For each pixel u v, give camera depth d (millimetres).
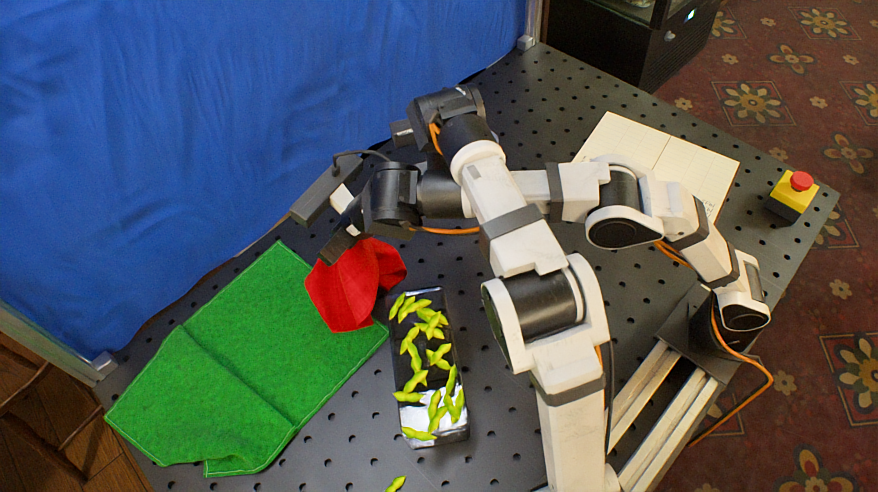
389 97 1108
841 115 2180
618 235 569
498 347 880
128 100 700
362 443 802
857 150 2057
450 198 590
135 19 644
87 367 845
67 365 812
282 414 831
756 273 709
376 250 938
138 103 712
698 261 626
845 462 1387
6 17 540
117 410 848
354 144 1118
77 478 1461
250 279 985
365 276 866
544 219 484
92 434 1583
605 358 855
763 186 1037
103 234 784
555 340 449
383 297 963
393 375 863
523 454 777
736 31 2561
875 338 1591
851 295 1686
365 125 1121
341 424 821
